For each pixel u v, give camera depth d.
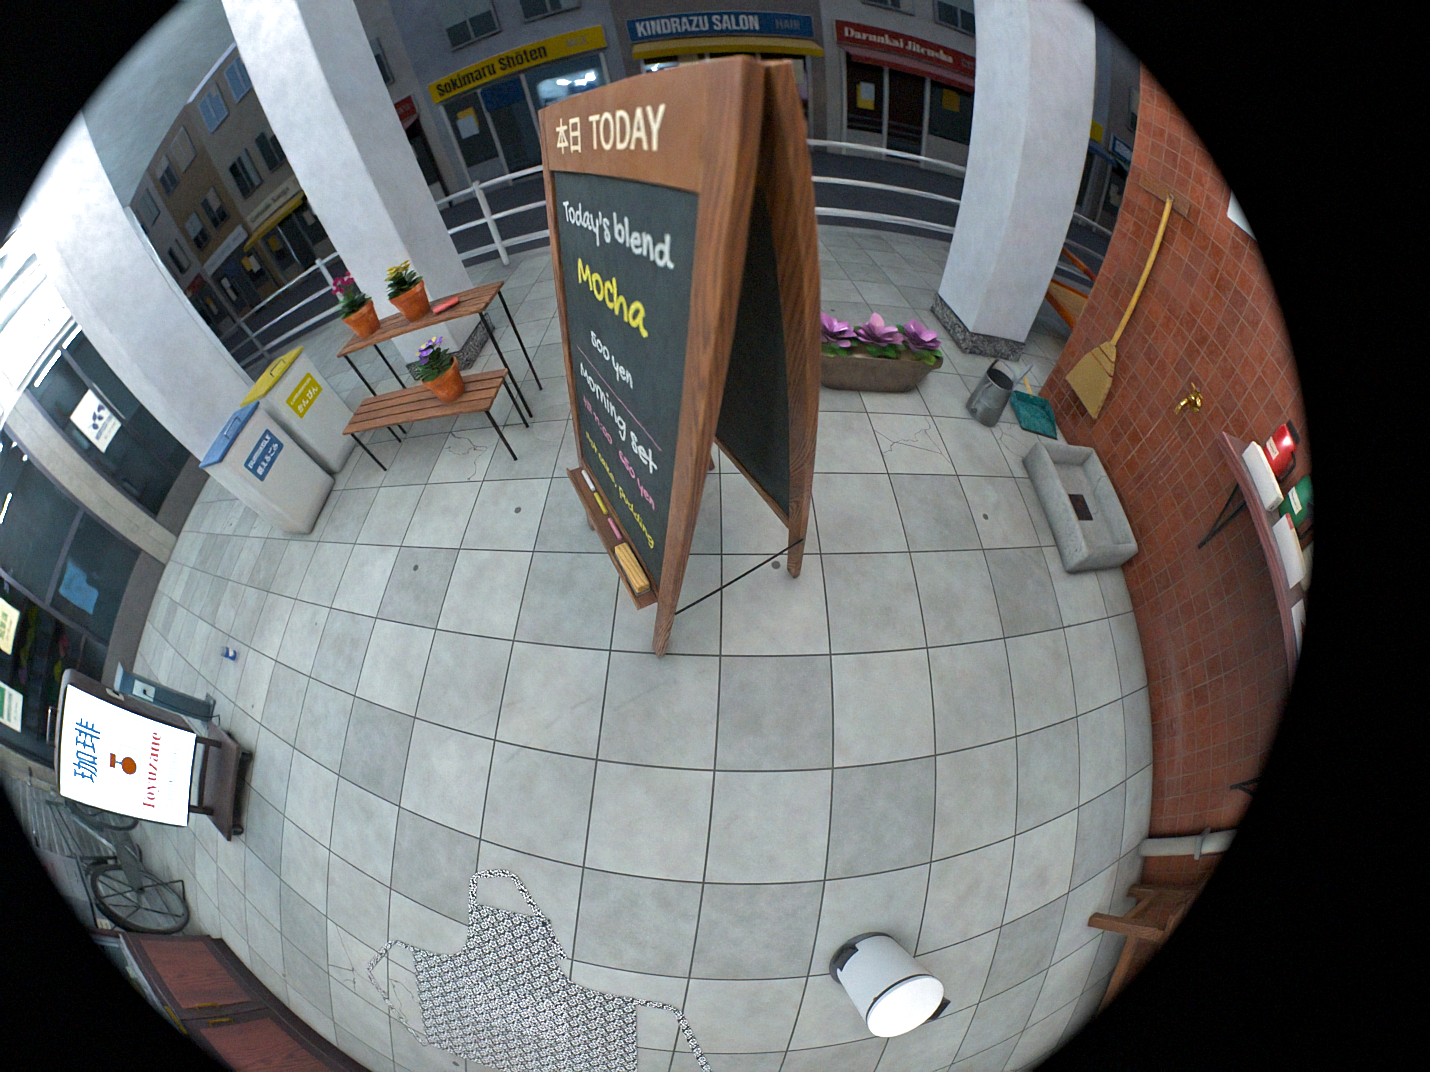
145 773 0.454
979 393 1.083
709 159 0.203
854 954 0.440
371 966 0.517
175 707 0.857
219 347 2.267
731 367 0.598
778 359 0.442
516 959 0.580
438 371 1.232
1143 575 0.594
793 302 0.327
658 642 0.925
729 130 0.173
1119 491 0.739
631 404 0.555
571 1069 0.327
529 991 0.515
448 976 0.532
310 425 1.522
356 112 0.788
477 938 0.618
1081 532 0.746
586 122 0.308
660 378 0.439
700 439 0.396
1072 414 0.985
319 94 0.610
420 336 1.778
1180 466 0.407
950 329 1.478
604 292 0.487
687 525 0.519
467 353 1.915
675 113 0.200
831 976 0.436
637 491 0.679
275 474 1.337
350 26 0.464
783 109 0.161
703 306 0.295
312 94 0.597
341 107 0.709
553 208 0.516
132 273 0.538
